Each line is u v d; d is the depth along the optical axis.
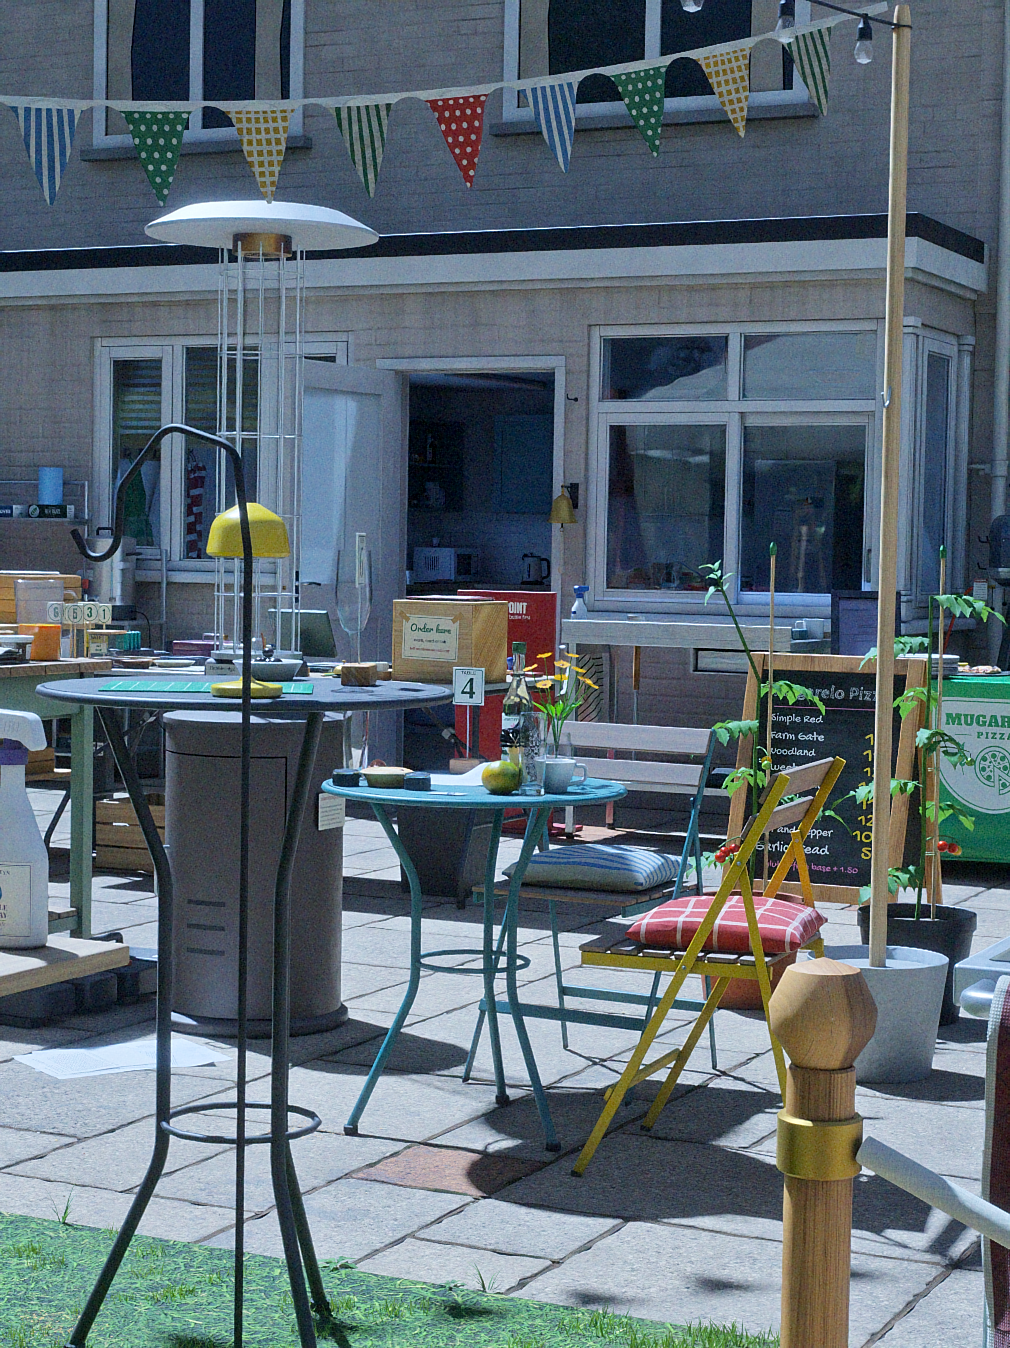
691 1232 4.395
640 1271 4.151
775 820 4.757
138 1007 6.395
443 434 19.217
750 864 6.601
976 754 9.184
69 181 14.125
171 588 12.570
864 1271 4.175
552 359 11.570
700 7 12.393
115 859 8.941
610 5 12.606
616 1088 4.719
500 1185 4.694
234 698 3.371
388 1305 3.932
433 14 13.064
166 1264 4.131
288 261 12.112
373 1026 6.203
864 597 9.663
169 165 4.933
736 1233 4.395
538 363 11.604
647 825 10.787
